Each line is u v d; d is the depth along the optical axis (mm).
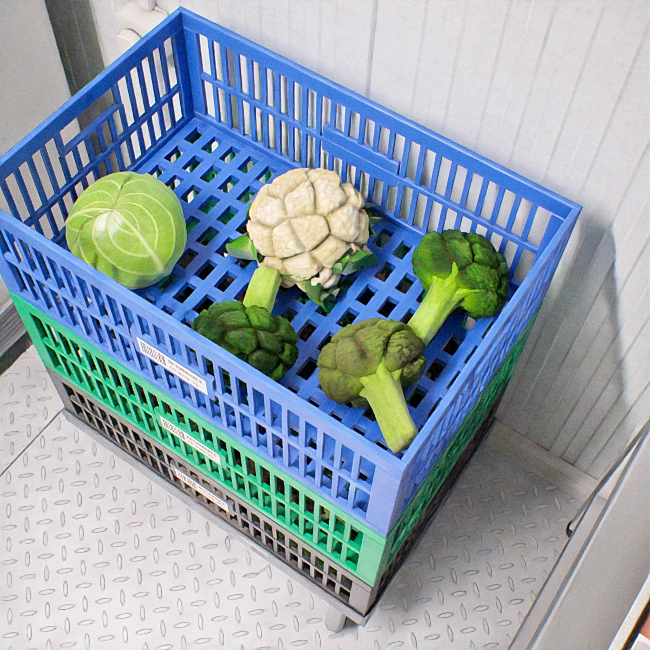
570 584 709
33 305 1175
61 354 1265
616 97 982
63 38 1580
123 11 1347
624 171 1051
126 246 1098
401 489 918
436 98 1147
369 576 1170
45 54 1374
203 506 1416
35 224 1162
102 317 1054
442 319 1106
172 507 1584
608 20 921
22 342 1751
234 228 1251
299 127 1230
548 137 1083
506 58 1036
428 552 1555
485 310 1123
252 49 1165
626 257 1152
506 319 950
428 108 1171
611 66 957
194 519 1573
